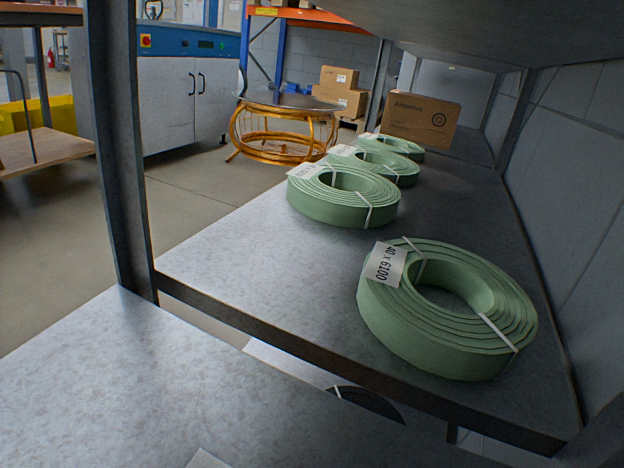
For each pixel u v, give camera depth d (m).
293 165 2.149
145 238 0.315
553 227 0.524
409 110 1.170
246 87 2.704
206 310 0.359
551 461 0.244
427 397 0.279
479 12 0.352
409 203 0.653
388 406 0.632
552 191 0.574
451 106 1.108
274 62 4.992
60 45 6.828
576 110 0.544
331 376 0.713
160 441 0.208
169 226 1.431
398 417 0.612
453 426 0.673
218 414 0.233
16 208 1.374
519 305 0.336
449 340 0.278
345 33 4.398
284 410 0.244
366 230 0.525
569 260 0.431
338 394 0.643
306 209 0.538
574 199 0.470
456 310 0.378
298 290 0.374
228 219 0.496
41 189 1.569
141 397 0.234
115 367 0.252
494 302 0.334
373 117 1.137
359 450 0.223
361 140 0.969
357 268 0.428
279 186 0.637
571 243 0.440
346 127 3.937
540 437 0.246
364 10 0.513
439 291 0.407
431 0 0.349
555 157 0.603
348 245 0.477
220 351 0.285
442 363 0.283
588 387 0.292
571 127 0.553
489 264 0.403
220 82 2.273
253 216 0.515
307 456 0.215
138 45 1.571
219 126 2.433
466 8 0.348
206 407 0.237
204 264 0.392
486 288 0.362
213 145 2.578
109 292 0.325
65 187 1.624
